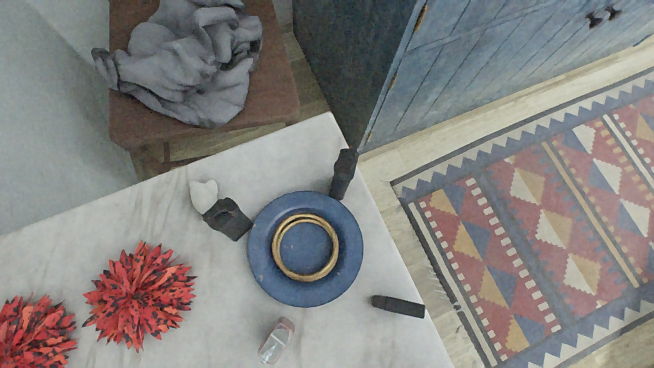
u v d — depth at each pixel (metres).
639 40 1.327
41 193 0.609
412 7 0.550
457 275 1.113
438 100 1.001
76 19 0.944
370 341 0.345
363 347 0.343
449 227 1.152
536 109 1.282
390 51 0.671
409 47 0.655
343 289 0.343
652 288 1.125
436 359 0.343
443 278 1.109
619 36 1.149
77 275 0.351
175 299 0.339
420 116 1.071
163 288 0.331
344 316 0.350
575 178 1.212
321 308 0.351
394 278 0.362
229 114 0.718
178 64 0.658
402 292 0.358
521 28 0.780
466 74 0.902
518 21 0.741
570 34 0.944
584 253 1.145
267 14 0.809
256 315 0.347
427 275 1.114
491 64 0.910
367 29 0.728
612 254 1.148
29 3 0.851
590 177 1.215
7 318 0.316
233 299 0.351
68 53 0.966
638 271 1.138
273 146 0.394
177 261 0.358
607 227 1.171
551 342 1.071
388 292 0.358
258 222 0.358
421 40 0.649
